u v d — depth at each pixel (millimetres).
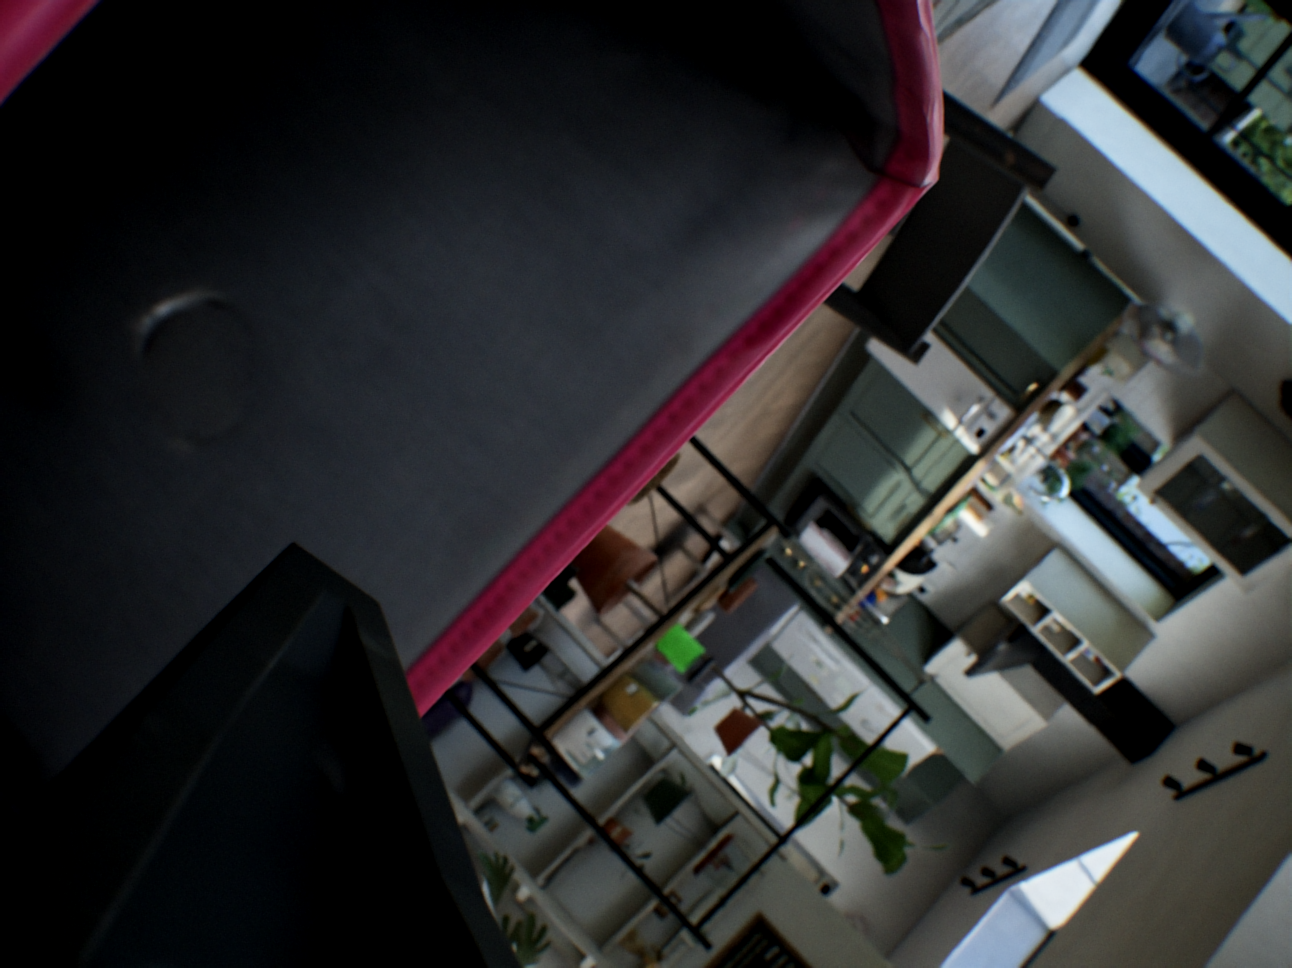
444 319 376
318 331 383
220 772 112
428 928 110
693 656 4330
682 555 9309
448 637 376
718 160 366
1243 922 4368
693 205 367
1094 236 6914
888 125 340
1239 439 6736
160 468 393
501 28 374
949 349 7151
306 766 121
